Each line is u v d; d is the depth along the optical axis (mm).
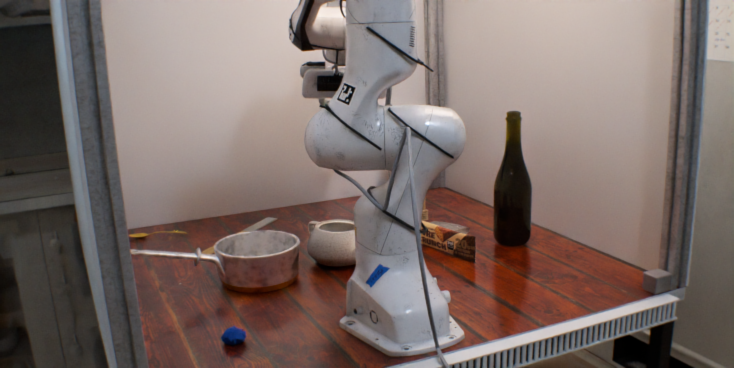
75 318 1885
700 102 1235
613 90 1439
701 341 2205
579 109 1543
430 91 2045
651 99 1348
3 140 2249
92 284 1189
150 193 1809
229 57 1816
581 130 1548
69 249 1838
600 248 1545
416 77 2051
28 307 1821
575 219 1609
